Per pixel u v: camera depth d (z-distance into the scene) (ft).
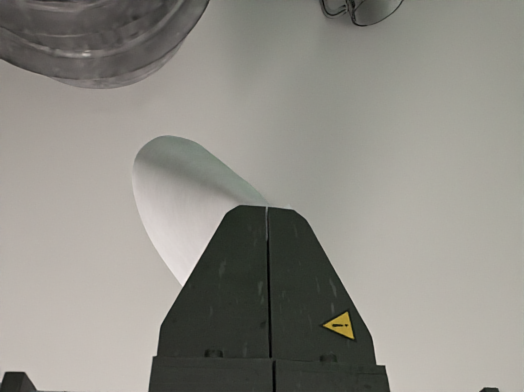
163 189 0.935
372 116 1.808
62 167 1.646
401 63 1.814
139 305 1.712
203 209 0.765
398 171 1.836
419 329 1.885
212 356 0.437
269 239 0.554
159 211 0.985
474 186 1.888
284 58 1.744
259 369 0.435
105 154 1.666
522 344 1.959
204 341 0.468
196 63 1.697
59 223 1.655
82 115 1.647
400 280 1.861
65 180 1.650
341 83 1.782
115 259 1.691
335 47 1.771
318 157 1.784
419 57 1.824
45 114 1.629
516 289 1.941
